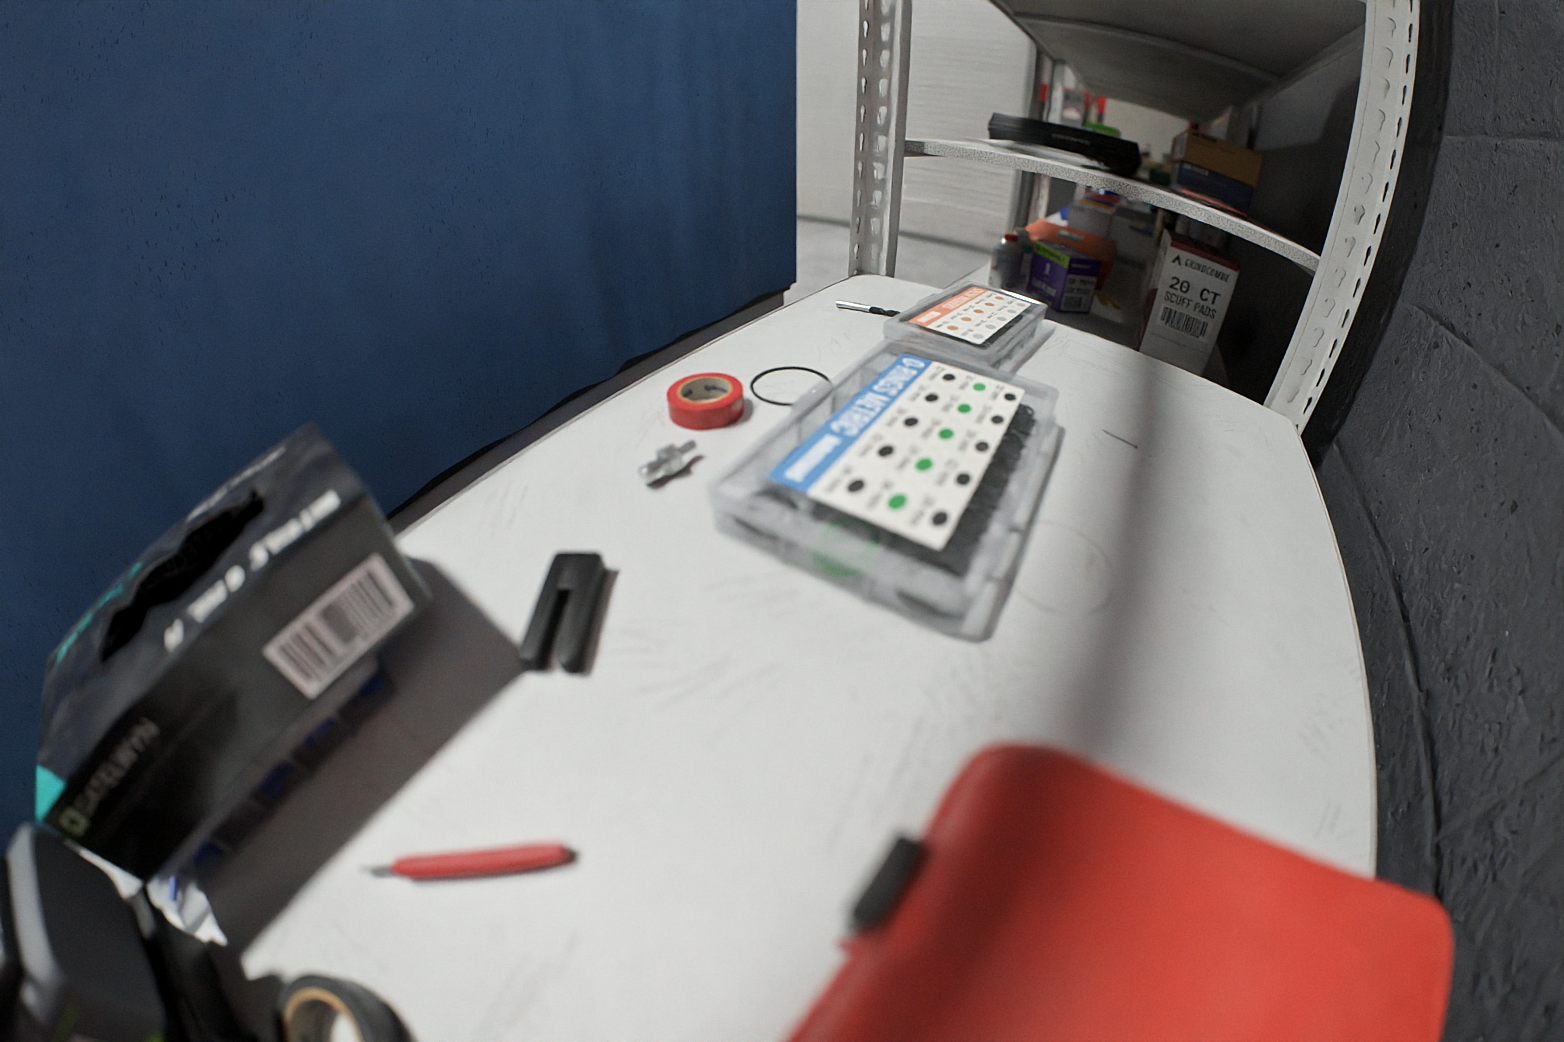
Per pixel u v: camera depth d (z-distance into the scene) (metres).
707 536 0.301
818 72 4.023
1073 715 0.215
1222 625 0.246
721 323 0.969
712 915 0.157
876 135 0.556
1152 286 0.725
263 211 0.269
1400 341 0.293
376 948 0.124
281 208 0.284
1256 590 0.264
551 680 0.228
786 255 1.004
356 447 0.463
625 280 0.714
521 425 0.649
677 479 0.339
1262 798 0.169
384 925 0.132
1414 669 0.202
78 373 0.153
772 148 0.828
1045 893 0.098
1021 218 4.029
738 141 0.758
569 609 0.242
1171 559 0.286
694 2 0.524
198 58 0.124
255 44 0.166
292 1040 0.071
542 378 0.656
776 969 0.143
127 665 0.091
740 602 0.266
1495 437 0.149
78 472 0.172
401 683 0.219
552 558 0.267
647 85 0.560
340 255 0.365
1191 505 0.326
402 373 0.487
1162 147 2.516
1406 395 0.280
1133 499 0.330
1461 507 0.185
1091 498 0.329
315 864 0.142
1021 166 0.514
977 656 0.241
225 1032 0.054
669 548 0.294
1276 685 0.213
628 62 0.514
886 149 0.562
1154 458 0.368
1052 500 0.327
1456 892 0.078
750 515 0.291
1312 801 0.160
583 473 0.345
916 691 0.228
